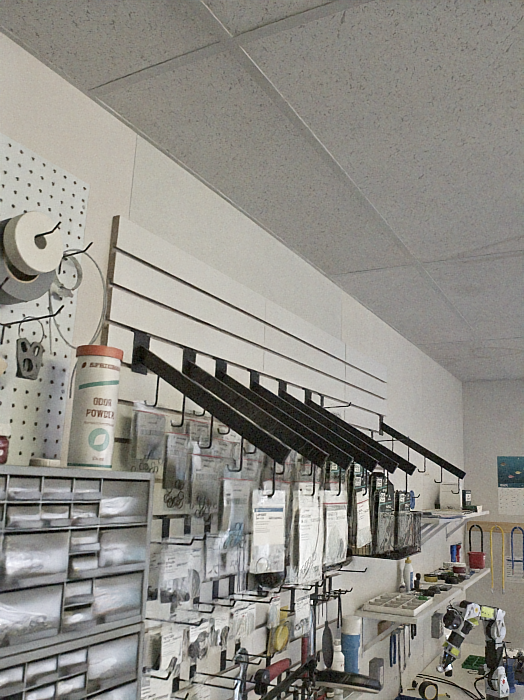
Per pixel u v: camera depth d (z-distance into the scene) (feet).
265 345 5.799
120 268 4.080
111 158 4.158
